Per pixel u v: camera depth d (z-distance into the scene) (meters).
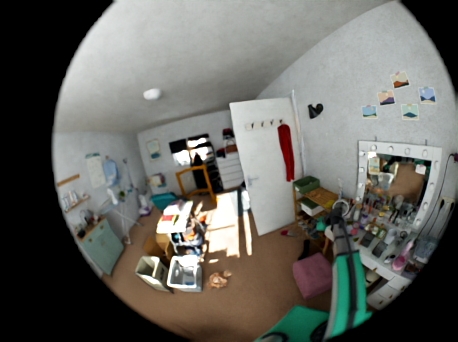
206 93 2.038
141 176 3.006
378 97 0.600
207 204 3.015
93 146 1.062
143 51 0.510
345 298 0.093
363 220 0.681
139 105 1.408
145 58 0.602
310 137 1.551
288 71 1.595
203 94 2.045
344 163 1.090
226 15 0.512
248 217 2.307
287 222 1.883
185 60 0.918
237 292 0.748
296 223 1.732
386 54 0.375
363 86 0.697
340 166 1.148
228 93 2.348
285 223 1.872
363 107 0.762
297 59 1.327
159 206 1.692
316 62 1.075
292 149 1.671
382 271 0.211
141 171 3.075
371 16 0.262
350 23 0.483
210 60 1.070
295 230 1.712
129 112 1.433
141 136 3.208
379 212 0.615
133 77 0.733
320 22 0.598
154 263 0.767
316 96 1.262
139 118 1.956
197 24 0.521
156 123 2.947
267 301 0.603
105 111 0.881
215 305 0.519
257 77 1.819
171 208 1.435
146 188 3.115
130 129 2.377
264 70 1.594
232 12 0.494
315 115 1.186
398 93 0.424
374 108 0.665
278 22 0.650
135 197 2.274
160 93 1.312
